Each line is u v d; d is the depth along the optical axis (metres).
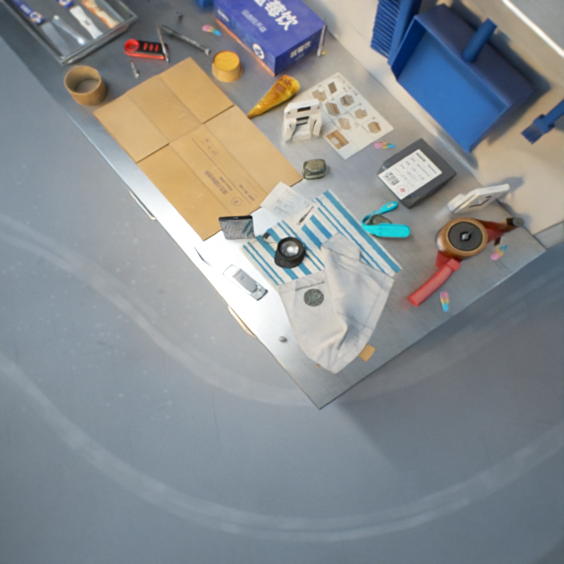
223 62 1.112
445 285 1.044
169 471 1.711
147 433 1.736
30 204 1.902
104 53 1.145
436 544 1.675
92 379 1.771
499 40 0.790
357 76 1.142
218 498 1.696
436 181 1.011
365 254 1.054
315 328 1.018
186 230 1.060
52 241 1.874
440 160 1.021
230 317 1.824
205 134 1.099
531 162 0.921
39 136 1.961
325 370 1.004
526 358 1.808
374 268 1.046
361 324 1.021
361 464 1.725
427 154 1.023
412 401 1.771
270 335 1.017
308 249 1.055
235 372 1.783
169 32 1.144
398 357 1.803
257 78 1.137
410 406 1.767
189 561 1.654
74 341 1.798
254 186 1.075
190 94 1.118
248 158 1.088
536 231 1.051
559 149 0.845
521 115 0.861
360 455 1.731
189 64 1.134
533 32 0.467
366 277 1.038
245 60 1.146
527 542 1.681
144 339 1.803
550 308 1.848
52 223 1.888
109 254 1.866
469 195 0.971
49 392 1.760
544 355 1.811
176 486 1.702
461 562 1.665
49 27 1.146
